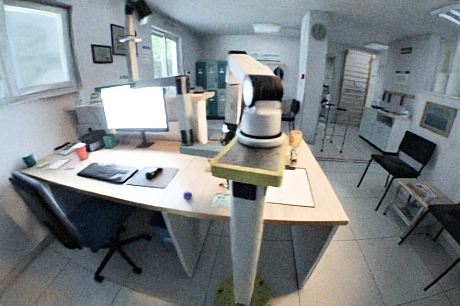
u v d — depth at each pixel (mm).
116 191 668
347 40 3532
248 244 453
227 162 363
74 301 650
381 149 2883
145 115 992
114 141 1144
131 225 1337
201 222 1186
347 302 776
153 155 1019
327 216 570
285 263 1090
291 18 2694
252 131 434
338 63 4163
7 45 539
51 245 952
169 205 618
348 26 2585
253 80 382
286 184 754
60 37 977
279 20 2872
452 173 976
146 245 1171
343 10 1970
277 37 4083
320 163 2509
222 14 2634
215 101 4633
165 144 1190
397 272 877
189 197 644
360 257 1060
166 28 2621
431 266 831
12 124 693
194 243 1035
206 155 485
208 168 853
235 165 352
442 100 1070
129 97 946
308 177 815
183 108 447
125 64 1861
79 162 902
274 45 4194
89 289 753
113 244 981
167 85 441
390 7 1473
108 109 997
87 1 1051
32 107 836
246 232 431
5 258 565
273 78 401
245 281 572
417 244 1047
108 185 703
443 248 930
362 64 4048
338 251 1140
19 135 756
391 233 1216
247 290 615
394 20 1782
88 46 1250
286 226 1419
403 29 1967
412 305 639
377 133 3023
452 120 970
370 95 4403
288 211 604
